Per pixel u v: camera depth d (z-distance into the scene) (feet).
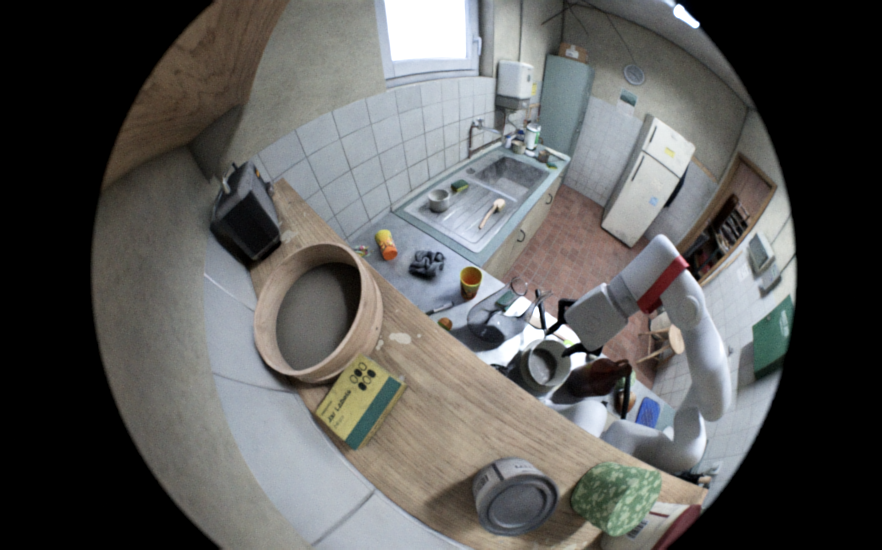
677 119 2.467
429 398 0.632
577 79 3.762
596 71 3.787
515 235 4.073
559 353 1.961
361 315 0.613
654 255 0.629
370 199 3.078
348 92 1.695
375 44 1.392
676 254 0.521
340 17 0.813
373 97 1.984
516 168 4.783
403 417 0.594
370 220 3.337
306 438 0.430
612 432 0.792
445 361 0.705
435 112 2.910
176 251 0.290
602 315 0.921
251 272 0.977
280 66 0.868
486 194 3.779
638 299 0.719
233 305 0.589
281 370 0.494
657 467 0.355
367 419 0.511
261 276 0.953
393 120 2.465
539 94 5.089
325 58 1.160
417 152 3.231
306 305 0.778
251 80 0.388
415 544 0.219
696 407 0.404
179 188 0.357
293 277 0.831
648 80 2.385
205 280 0.446
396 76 2.202
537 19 2.302
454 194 3.802
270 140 1.369
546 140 6.413
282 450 0.295
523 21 2.214
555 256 6.429
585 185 8.054
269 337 0.641
